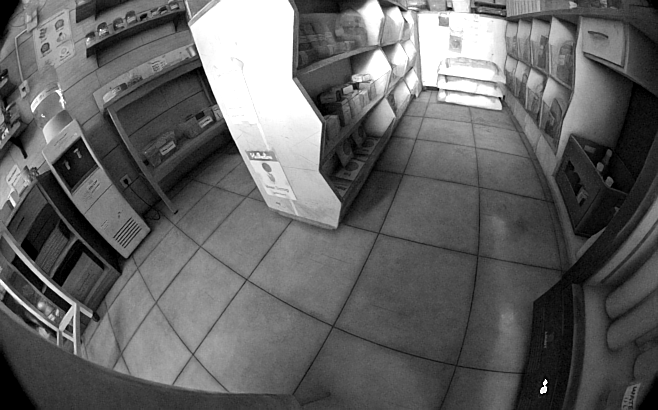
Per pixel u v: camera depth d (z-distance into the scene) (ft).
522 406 0.622
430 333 1.642
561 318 0.827
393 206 3.013
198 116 4.378
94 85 2.271
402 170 3.594
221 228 3.344
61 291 1.201
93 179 2.277
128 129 3.515
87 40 1.455
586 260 0.756
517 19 2.925
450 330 1.604
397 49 4.182
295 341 1.830
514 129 4.036
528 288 1.596
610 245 0.528
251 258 2.761
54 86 1.005
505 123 4.314
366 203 3.165
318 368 1.584
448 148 3.856
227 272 2.629
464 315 1.671
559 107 2.212
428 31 5.265
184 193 4.602
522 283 1.670
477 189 2.896
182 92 4.651
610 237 0.540
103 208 2.542
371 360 1.574
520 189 2.664
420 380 1.315
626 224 0.401
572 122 1.728
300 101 1.643
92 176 2.251
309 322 1.979
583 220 1.423
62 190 1.975
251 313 2.128
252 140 2.296
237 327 1.997
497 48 4.452
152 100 3.912
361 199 3.250
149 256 3.095
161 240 3.396
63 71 1.293
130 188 3.864
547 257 1.742
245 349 1.784
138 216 3.334
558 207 2.109
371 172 3.711
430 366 1.393
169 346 1.751
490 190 2.815
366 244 2.621
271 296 2.278
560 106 2.310
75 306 1.394
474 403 0.964
